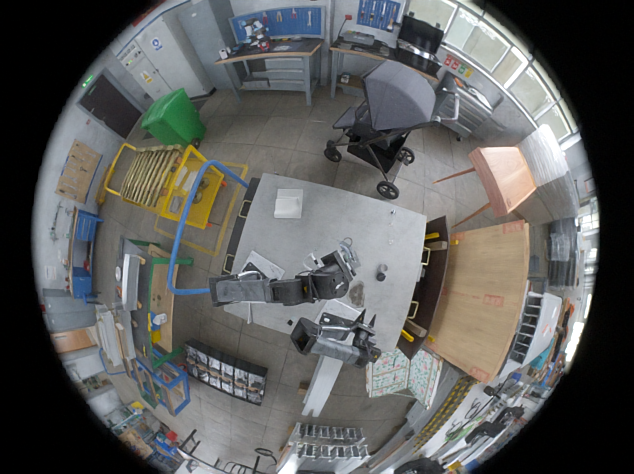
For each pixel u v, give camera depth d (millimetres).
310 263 884
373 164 1374
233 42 1052
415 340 827
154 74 972
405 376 1166
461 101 1067
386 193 1482
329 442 921
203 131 1702
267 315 847
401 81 589
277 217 911
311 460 620
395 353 1212
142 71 757
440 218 916
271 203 931
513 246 477
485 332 499
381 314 839
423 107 623
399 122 774
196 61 1131
